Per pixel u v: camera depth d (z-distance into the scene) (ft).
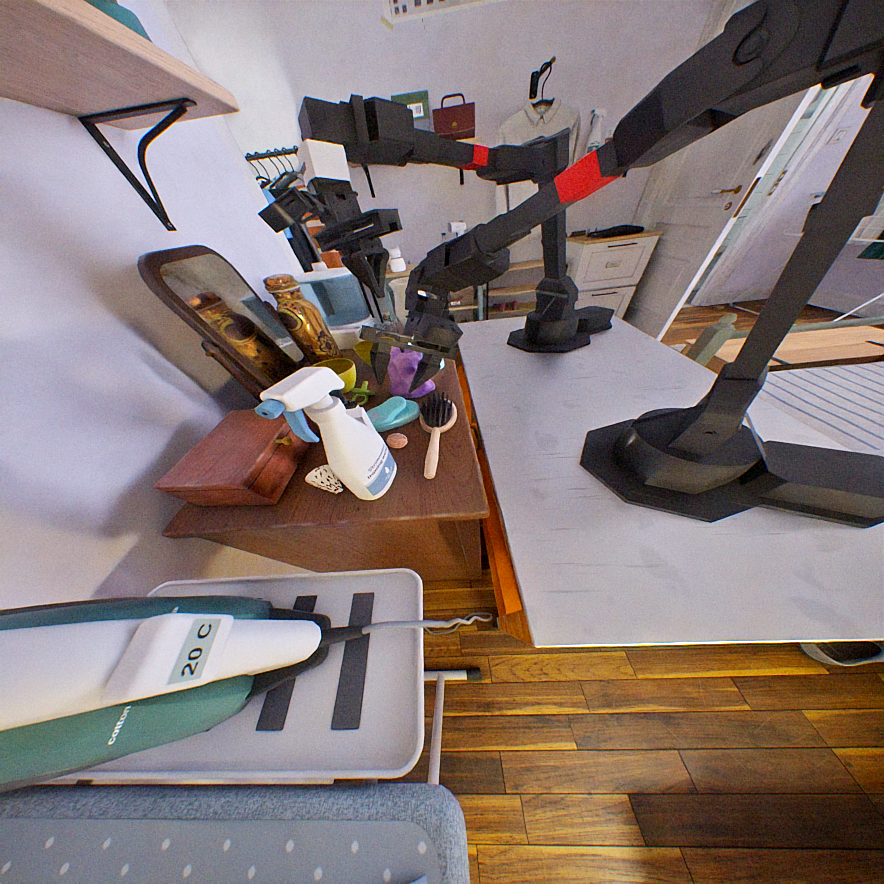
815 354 3.817
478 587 3.193
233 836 0.562
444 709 2.453
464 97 5.233
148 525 1.255
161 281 1.207
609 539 1.033
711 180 5.255
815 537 0.959
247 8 4.410
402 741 0.661
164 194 1.597
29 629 0.370
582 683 2.483
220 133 2.213
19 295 0.973
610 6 4.504
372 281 1.350
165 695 0.542
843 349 3.835
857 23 0.370
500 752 2.229
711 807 1.932
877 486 0.916
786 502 1.041
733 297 8.703
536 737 2.268
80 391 1.095
